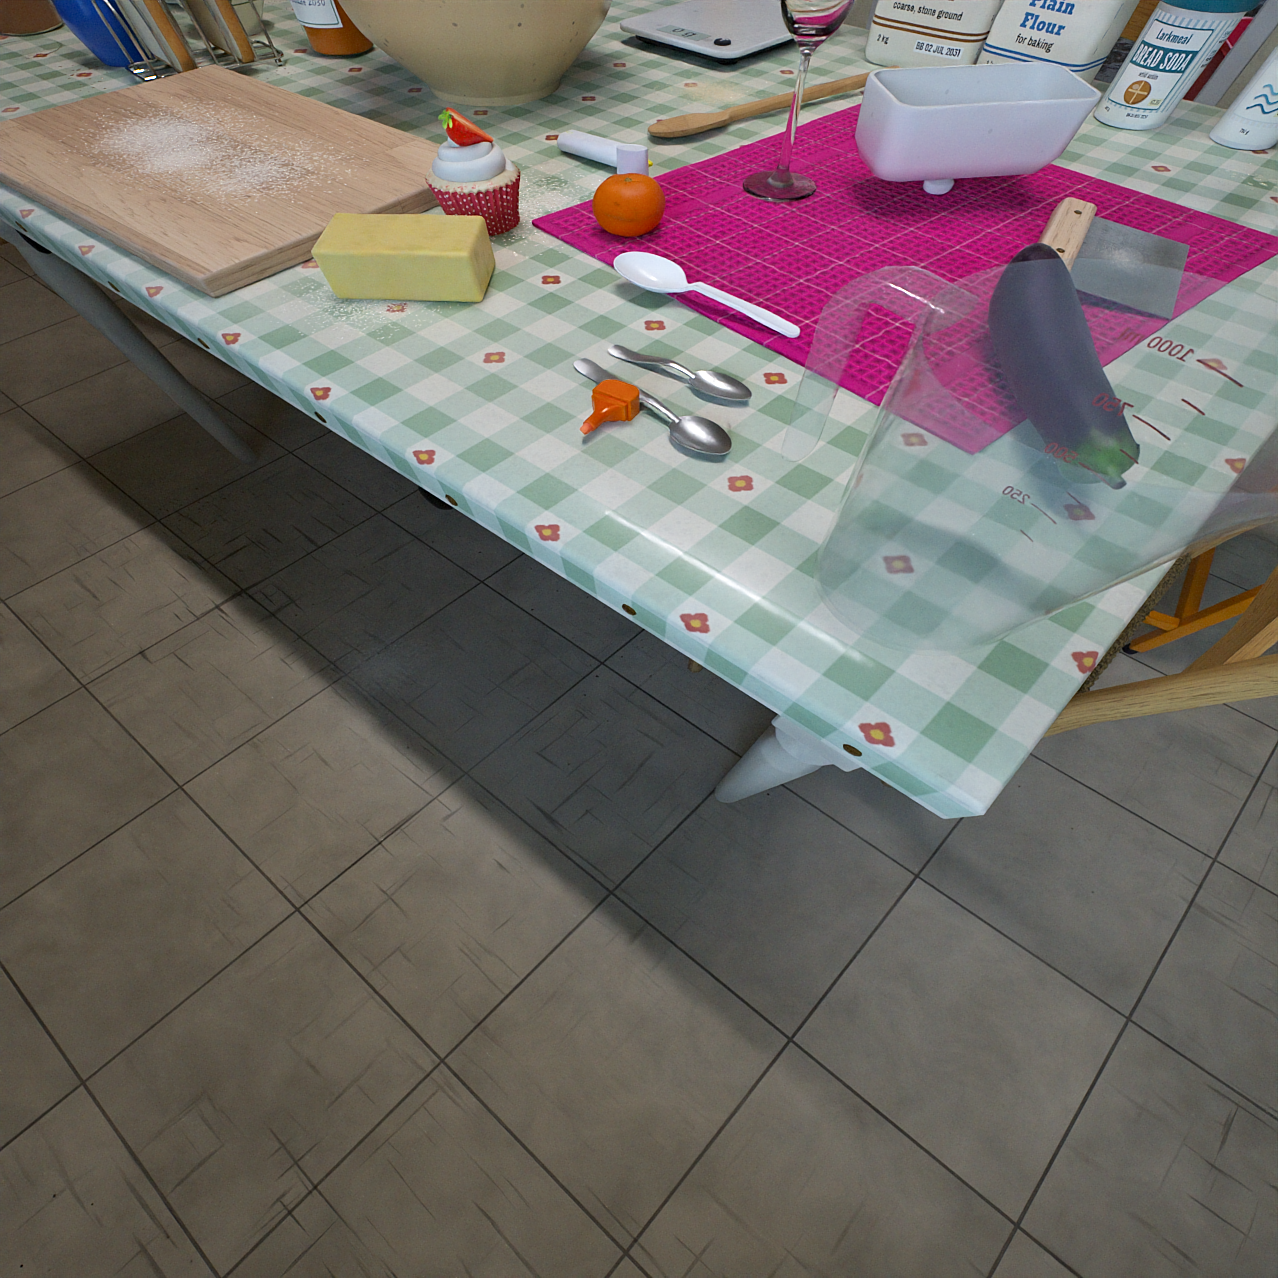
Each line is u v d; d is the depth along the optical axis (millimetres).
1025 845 918
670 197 478
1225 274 423
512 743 1002
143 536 1230
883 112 412
